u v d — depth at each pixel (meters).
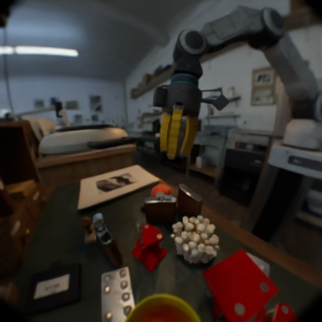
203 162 1.973
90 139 0.161
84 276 0.158
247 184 1.328
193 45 0.158
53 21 1.341
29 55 2.002
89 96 4.741
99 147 0.137
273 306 0.088
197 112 0.200
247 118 1.521
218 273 0.092
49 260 0.170
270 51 0.197
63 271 0.149
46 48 1.640
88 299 0.121
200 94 0.190
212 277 0.089
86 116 4.900
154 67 3.180
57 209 0.340
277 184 0.485
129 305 0.121
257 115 1.391
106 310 0.110
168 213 0.289
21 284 0.105
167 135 0.259
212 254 0.169
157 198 0.279
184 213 0.306
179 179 2.056
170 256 0.213
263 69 1.137
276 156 0.322
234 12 0.144
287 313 0.053
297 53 0.170
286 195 0.448
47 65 2.766
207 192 1.599
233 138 1.195
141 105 4.424
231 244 0.224
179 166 2.419
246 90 1.424
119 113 5.884
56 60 2.673
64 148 0.143
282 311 0.057
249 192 1.371
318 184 0.581
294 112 0.280
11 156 0.283
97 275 0.165
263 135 0.891
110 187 0.486
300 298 0.079
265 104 1.256
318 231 0.628
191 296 0.135
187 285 0.154
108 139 0.182
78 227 0.278
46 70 3.025
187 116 0.234
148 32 2.017
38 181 0.361
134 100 4.658
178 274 0.175
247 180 1.329
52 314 0.083
